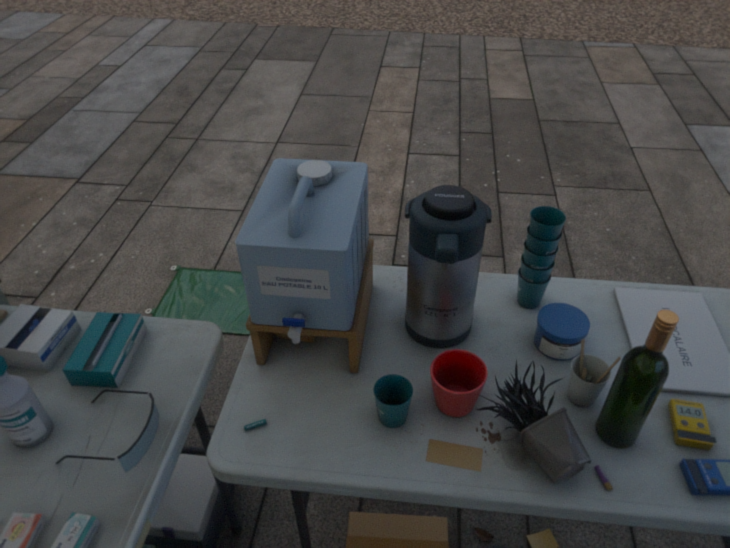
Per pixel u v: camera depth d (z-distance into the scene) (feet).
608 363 4.016
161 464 3.467
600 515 3.247
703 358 3.989
